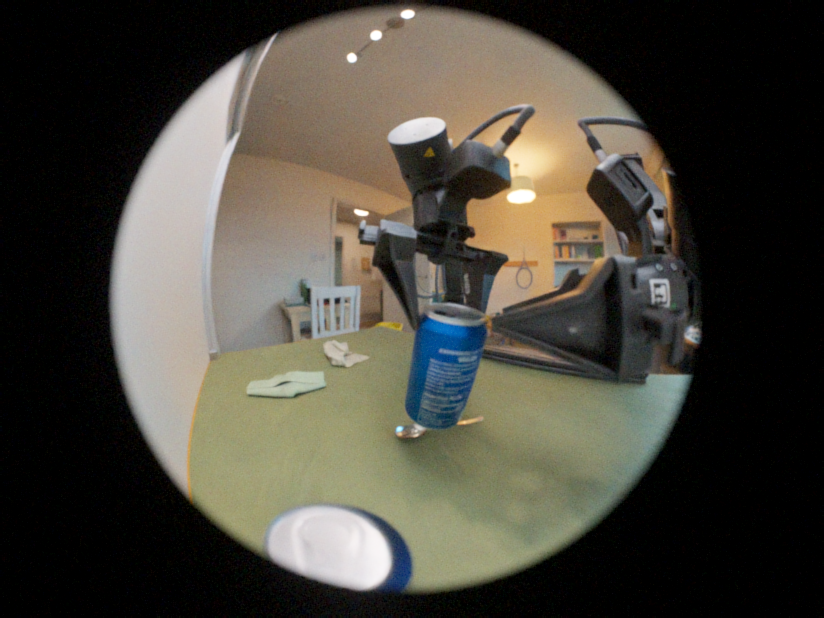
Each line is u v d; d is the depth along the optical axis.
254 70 0.128
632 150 0.595
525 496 0.102
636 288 0.058
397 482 0.145
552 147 1.210
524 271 2.684
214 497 0.053
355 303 1.485
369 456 0.182
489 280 0.181
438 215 0.171
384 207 2.715
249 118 0.789
